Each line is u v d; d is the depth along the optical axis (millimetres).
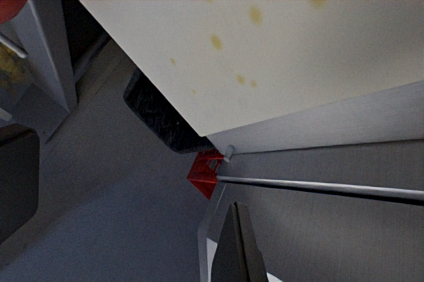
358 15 64
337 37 72
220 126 162
